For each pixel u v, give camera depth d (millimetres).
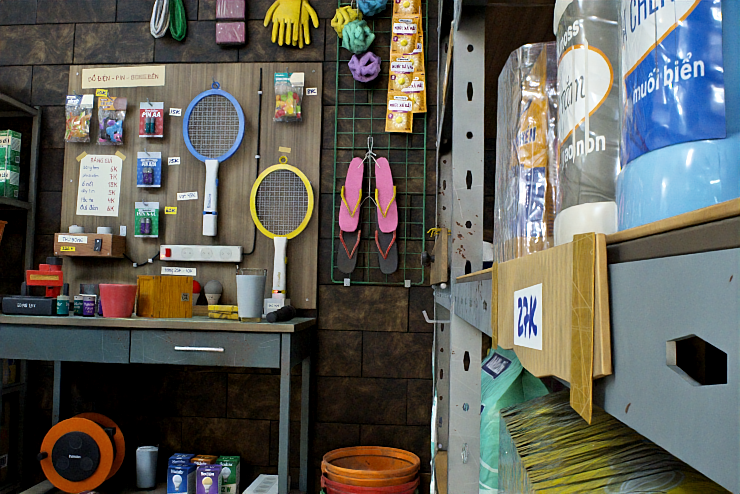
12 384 2160
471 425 852
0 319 1838
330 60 2229
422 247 2170
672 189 218
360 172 2144
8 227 2273
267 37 2249
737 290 99
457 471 849
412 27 2169
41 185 2273
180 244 2202
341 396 2158
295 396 2169
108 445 1949
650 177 229
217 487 1900
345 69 2223
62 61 2295
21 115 2264
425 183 2182
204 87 2230
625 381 153
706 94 214
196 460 2010
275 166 2145
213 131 2218
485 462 933
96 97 2254
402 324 2160
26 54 2306
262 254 2181
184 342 1810
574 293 188
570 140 360
